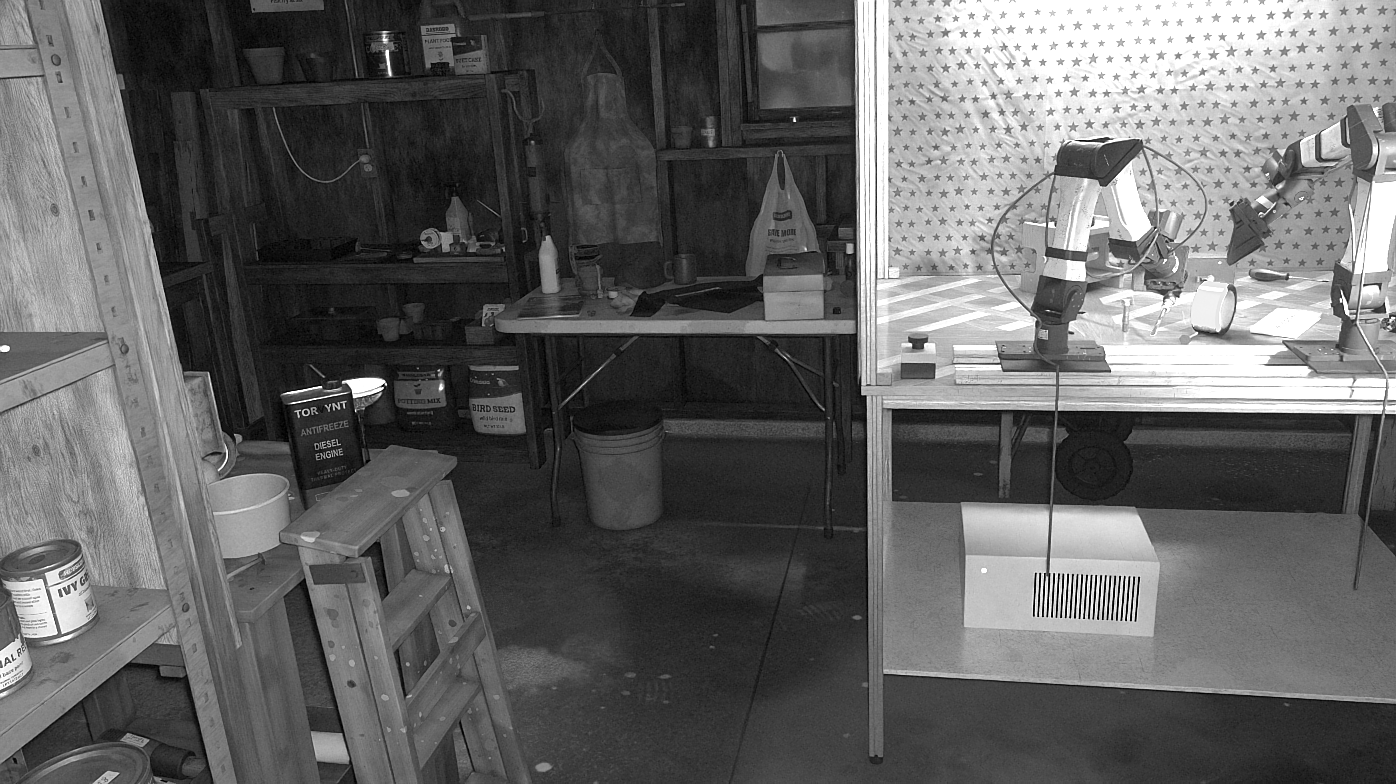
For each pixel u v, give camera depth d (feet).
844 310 10.708
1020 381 6.679
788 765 7.827
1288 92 8.683
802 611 9.880
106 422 4.546
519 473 13.435
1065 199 6.623
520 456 13.505
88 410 4.544
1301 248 9.033
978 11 8.912
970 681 8.694
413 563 6.441
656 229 13.926
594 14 13.283
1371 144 6.015
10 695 3.844
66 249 4.307
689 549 11.197
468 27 12.785
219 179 13.108
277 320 15.403
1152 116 8.911
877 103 9.186
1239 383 6.434
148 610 4.388
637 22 13.208
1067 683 7.396
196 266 13.197
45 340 4.116
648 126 13.596
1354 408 6.352
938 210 9.485
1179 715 8.129
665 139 13.321
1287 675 7.300
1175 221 7.094
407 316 13.993
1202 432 13.008
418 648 6.518
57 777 4.515
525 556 11.251
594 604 10.215
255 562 5.191
